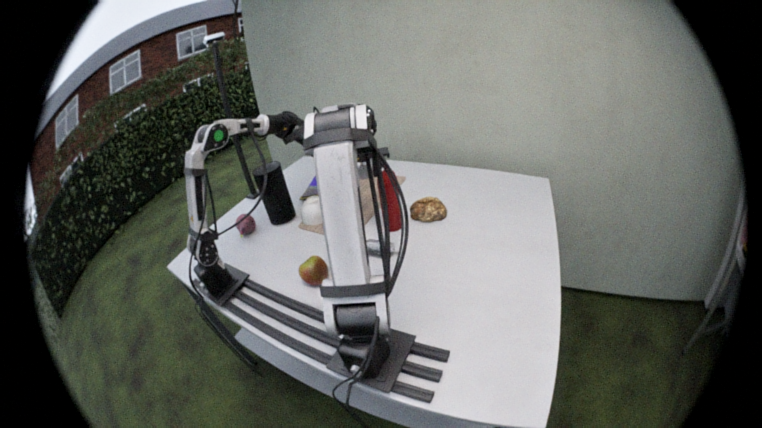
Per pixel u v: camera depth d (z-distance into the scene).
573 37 0.658
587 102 0.788
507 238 0.723
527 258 0.649
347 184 0.349
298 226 0.886
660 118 0.590
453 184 1.000
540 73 0.827
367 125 0.378
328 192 0.352
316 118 0.378
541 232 0.721
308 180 1.180
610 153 0.842
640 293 1.059
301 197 1.015
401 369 0.447
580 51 0.679
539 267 0.616
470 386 0.412
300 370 0.972
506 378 0.409
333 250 0.366
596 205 0.999
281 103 1.438
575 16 0.590
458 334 0.510
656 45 0.374
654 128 0.640
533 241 0.696
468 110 1.060
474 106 1.038
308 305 0.590
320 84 1.269
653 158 0.712
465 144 1.156
